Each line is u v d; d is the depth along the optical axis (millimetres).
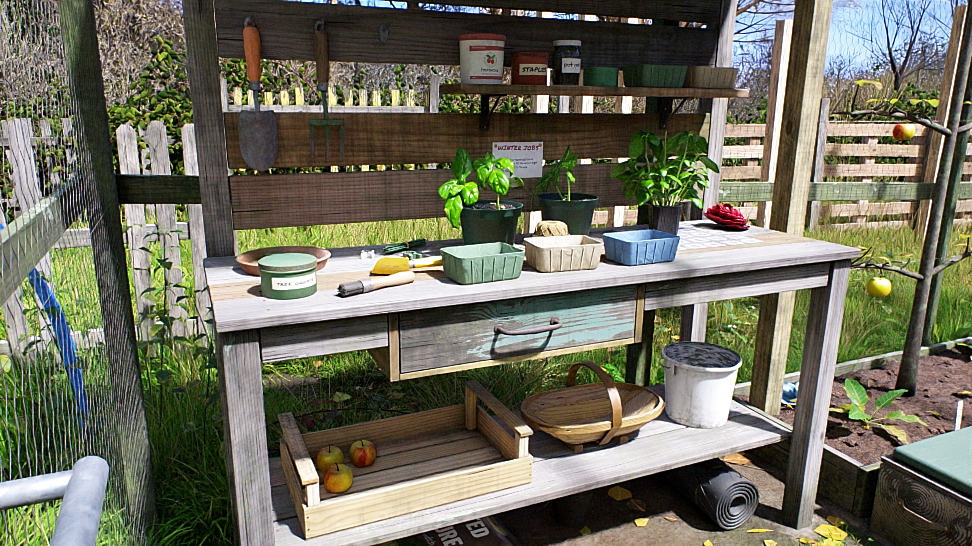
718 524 1850
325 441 1698
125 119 5574
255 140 1486
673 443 1795
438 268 1450
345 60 1560
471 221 1485
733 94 1857
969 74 2647
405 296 1237
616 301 1444
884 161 9685
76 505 383
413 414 1787
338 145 1598
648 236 1601
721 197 2368
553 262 1412
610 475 1637
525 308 1356
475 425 1849
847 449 2070
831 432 2153
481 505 1510
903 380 2459
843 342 3021
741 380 2688
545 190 1852
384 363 1302
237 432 1166
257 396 1165
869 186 2662
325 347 1205
